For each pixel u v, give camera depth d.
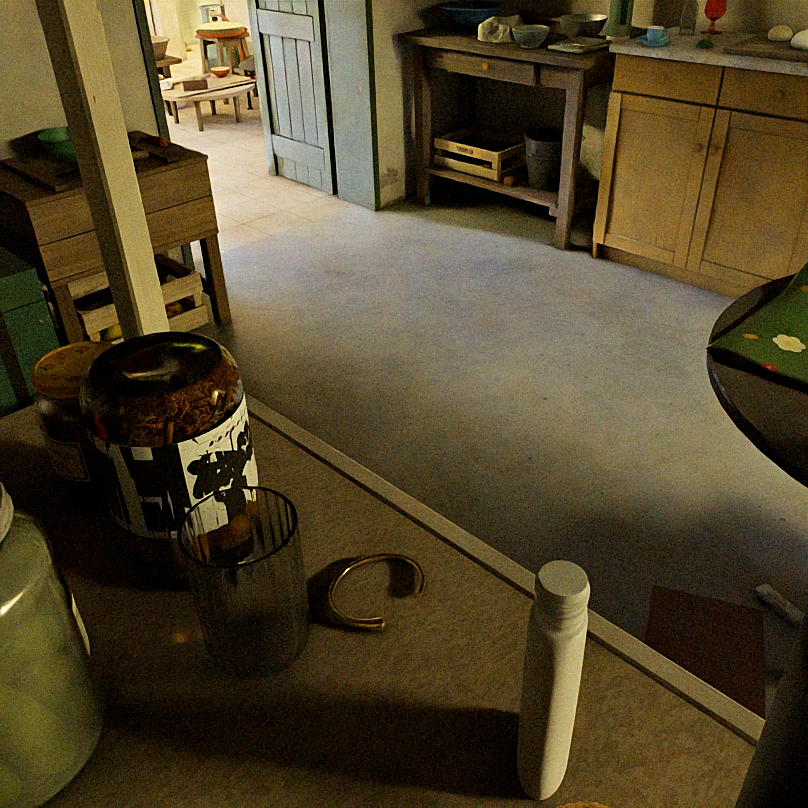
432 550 0.557
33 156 2.704
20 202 2.343
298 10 3.826
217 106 5.892
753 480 2.185
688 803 0.404
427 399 2.559
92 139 0.632
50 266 2.451
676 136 2.952
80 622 0.415
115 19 2.771
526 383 2.625
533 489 2.174
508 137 3.902
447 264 3.437
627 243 3.278
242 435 0.495
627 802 0.405
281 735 0.441
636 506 2.107
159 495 0.473
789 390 1.201
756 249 2.913
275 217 3.960
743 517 2.063
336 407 2.533
